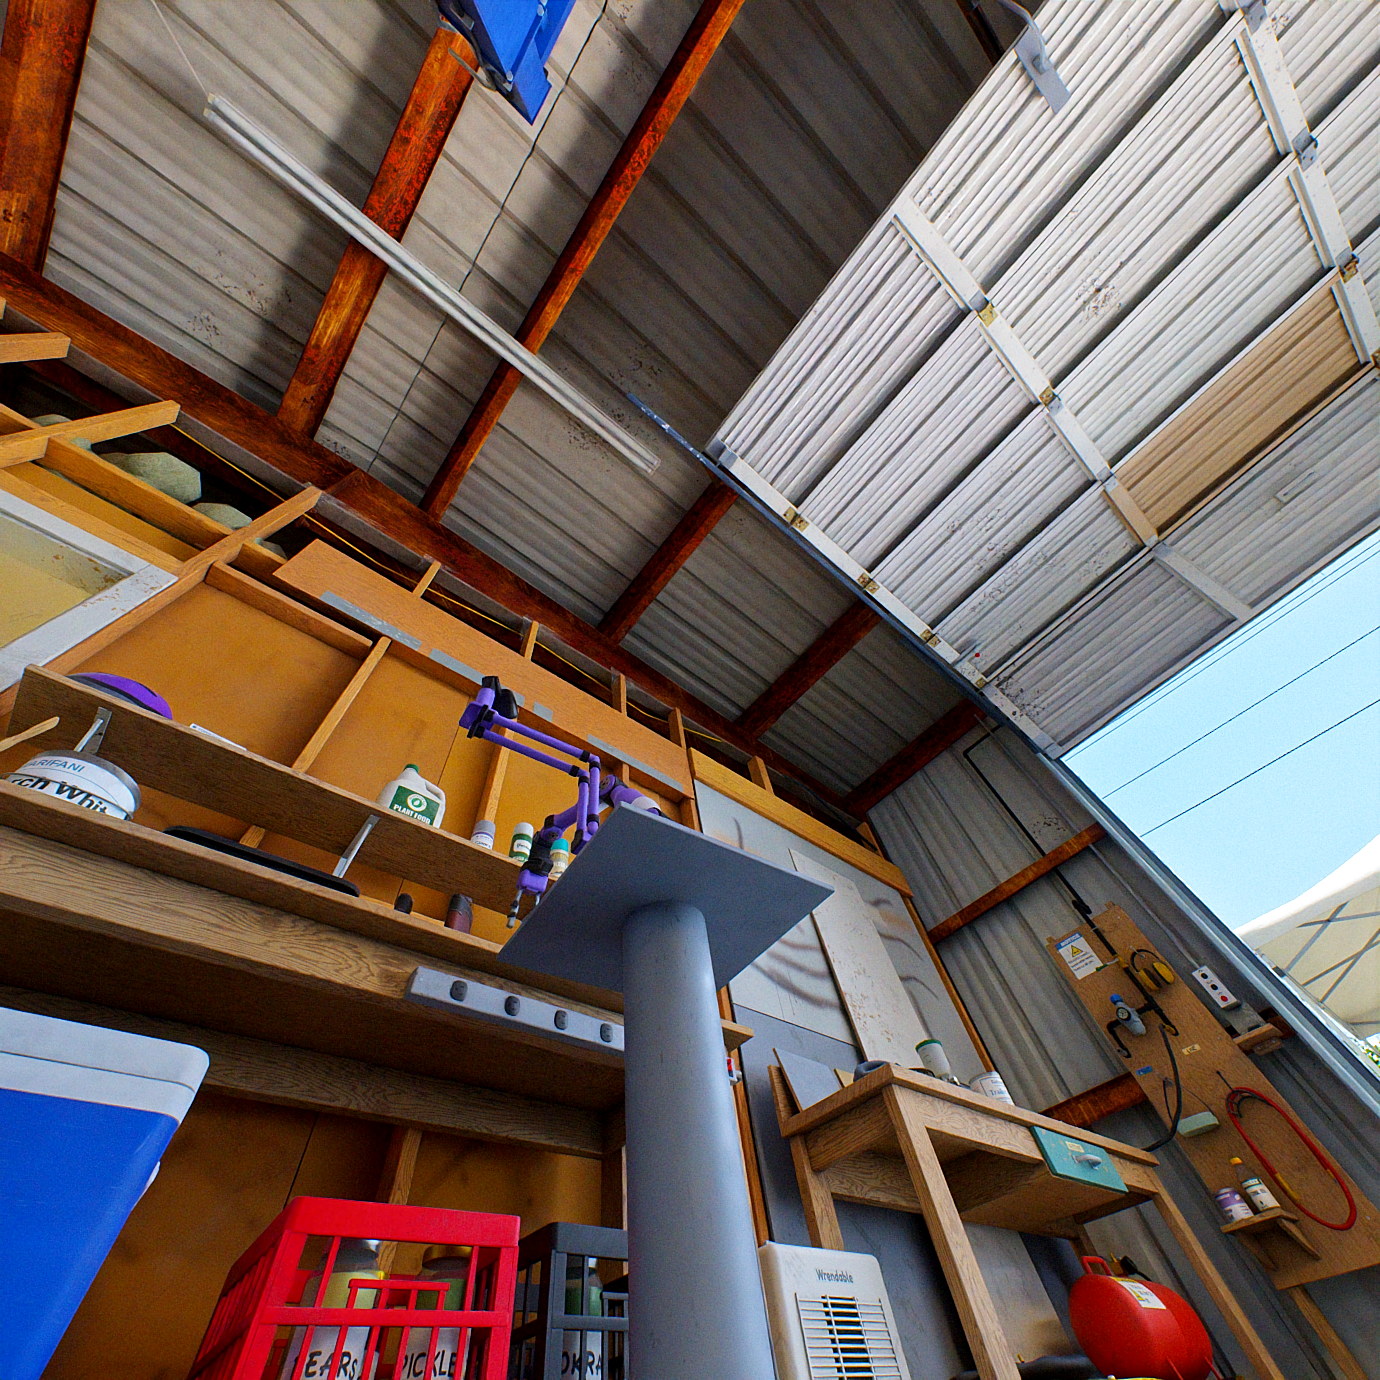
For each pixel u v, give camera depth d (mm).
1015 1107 1848
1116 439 3063
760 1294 604
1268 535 3193
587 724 2862
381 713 2171
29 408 3150
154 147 2658
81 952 959
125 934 814
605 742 2853
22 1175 649
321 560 2409
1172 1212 2106
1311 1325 2011
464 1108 1300
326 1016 1132
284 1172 1152
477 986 1038
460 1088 1323
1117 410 2980
